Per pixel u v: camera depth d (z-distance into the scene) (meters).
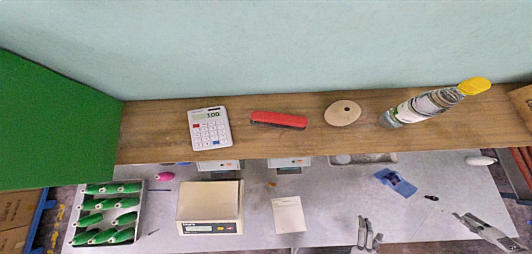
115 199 0.878
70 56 0.313
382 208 0.892
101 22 0.246
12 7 0.219
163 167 0.972
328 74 0.417
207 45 0.301
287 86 0.469
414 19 0.267
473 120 0.471
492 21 0.278
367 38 0.302
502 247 0.555
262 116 0.420
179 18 0.246
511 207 1.598
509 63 0.405
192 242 0.857
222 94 0.500
